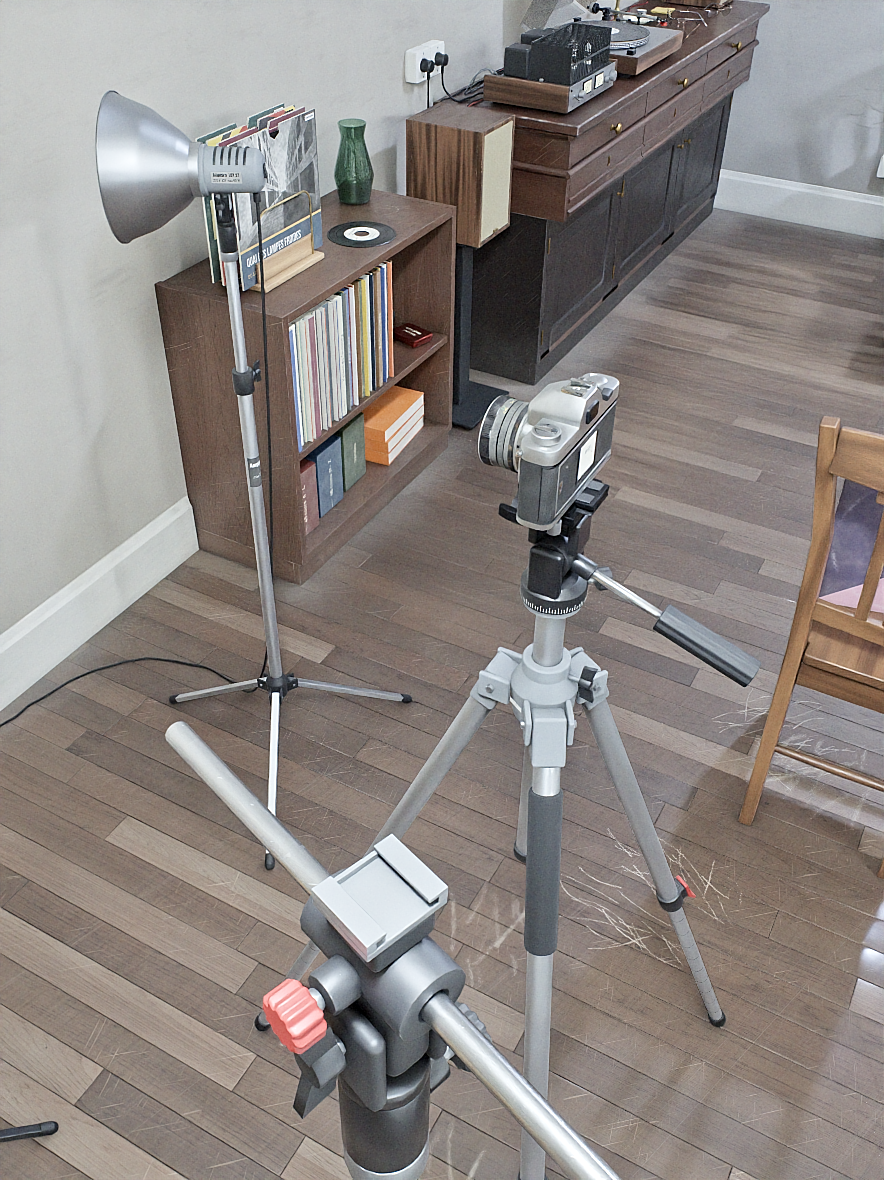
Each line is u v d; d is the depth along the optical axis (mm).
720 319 4160
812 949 2053
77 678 2597
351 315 2694
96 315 2410
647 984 1993
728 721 2512
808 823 2285
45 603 2548
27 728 2472
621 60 3512
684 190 4539
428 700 2554
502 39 3633
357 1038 280
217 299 2473
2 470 2312
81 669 2624
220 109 2551
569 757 2421
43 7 2045
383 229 2808
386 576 2916
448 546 3022
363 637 2724
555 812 1080
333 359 2676
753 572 2946
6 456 2310
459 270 3306
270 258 2509
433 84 3341
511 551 3007
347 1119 320
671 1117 1806
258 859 2199
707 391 3722
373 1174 332
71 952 2031
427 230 2850
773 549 3027
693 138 4427
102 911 2101
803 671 2039
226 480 2791
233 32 2508
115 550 2709
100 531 2646
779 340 4028
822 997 1977
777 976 2008
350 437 2984
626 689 2590
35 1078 1845
